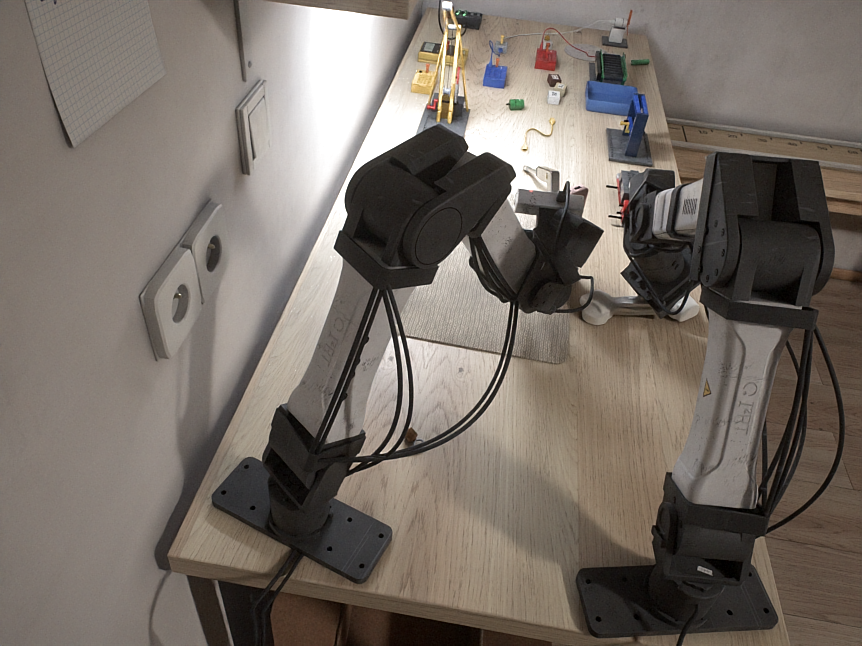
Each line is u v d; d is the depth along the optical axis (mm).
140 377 654
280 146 961
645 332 1054
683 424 922
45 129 464
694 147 2066
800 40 2019
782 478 620
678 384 977
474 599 721
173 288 660
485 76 1668
